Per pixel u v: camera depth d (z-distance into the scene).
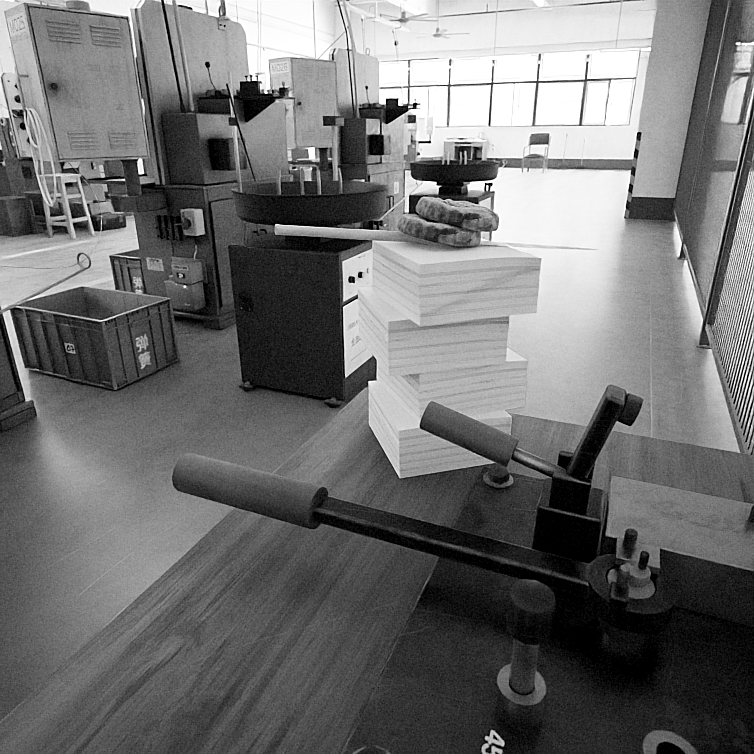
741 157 2.629
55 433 2.164
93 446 2.072
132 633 0.300
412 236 0.399
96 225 6.537
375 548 0.359
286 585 0.331
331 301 2.203
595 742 0.232
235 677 0.275
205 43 3.200
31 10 2.355
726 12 4.559
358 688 0.269
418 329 0.396
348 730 0.250
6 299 3.916
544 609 0.216
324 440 0.485
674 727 0.238
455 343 0.407
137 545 1.574
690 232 4.582
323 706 0.261
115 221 6.714
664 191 6.947
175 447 2.061
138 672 0.278
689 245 4.488
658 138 6.780
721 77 4.158
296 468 0.445
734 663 0.266
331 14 16.858
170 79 3.009
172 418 2.270
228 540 0.367
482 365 0.420
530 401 2.387
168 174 3.094
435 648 0.275
